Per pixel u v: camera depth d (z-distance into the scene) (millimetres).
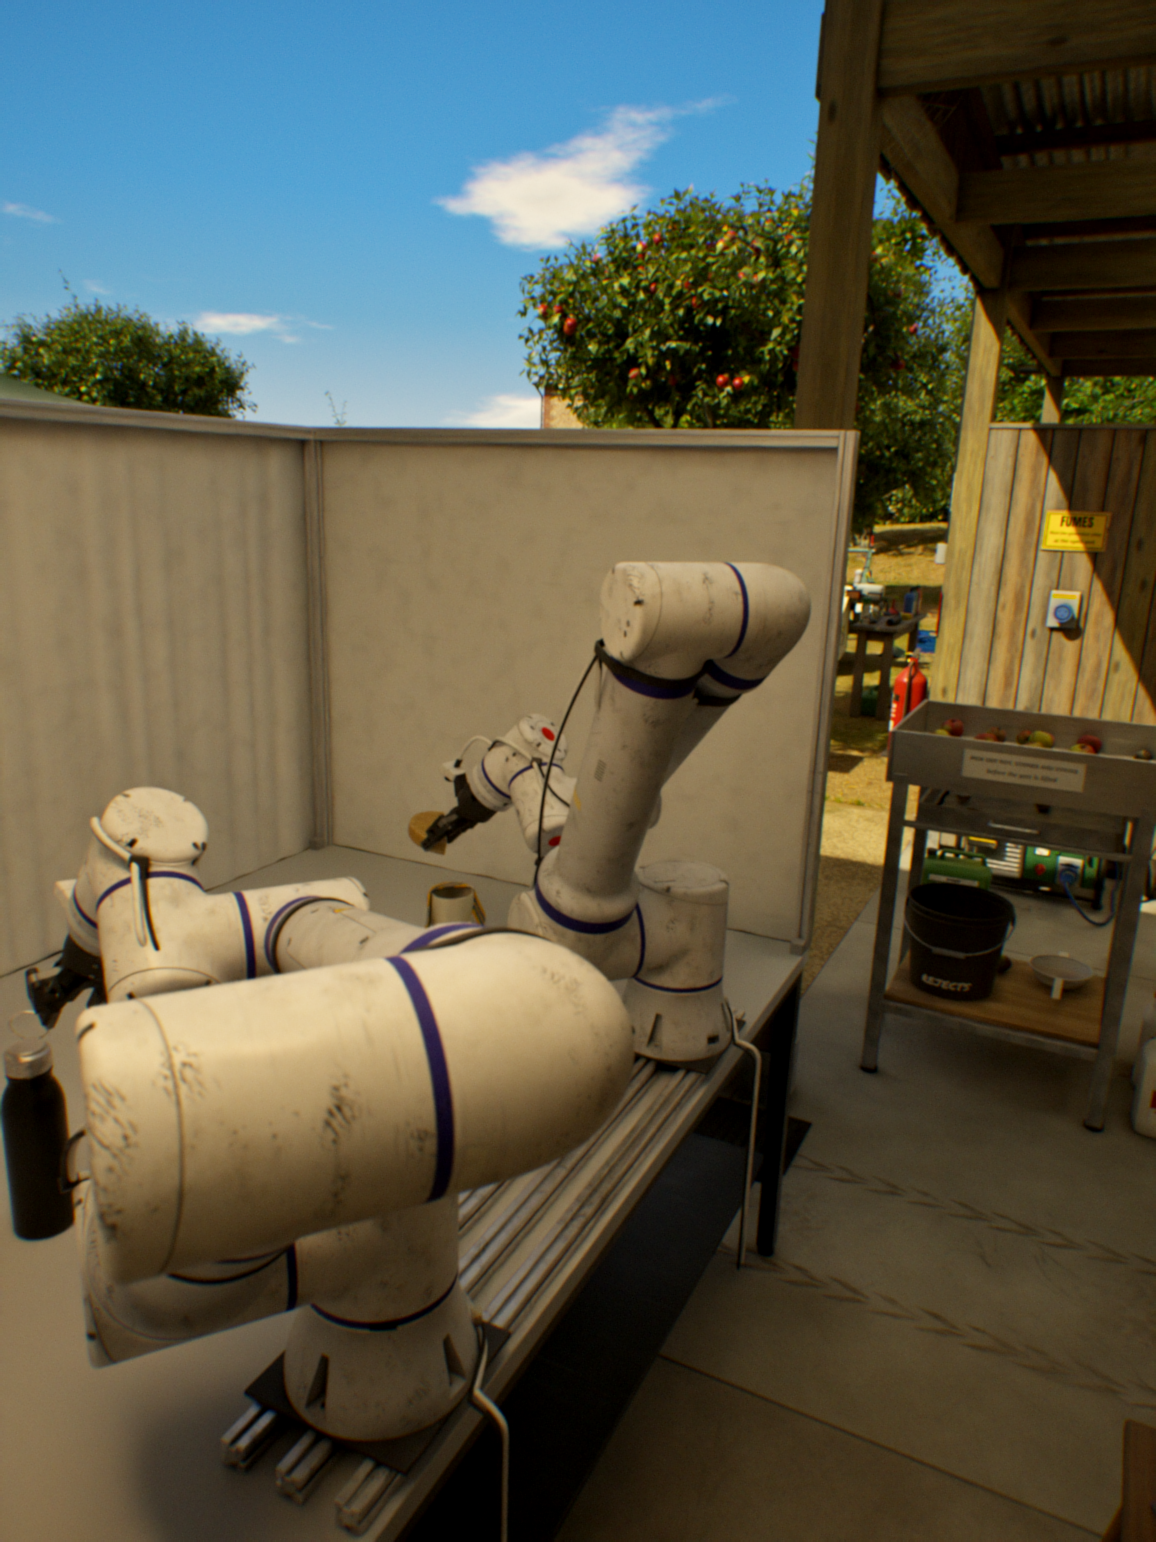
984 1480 1928
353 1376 1047
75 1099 1664
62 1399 1128
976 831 2998
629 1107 1677
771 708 2239
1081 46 2237
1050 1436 2023
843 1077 3240
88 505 2080
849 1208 2648
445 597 2532
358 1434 1047
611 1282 2048
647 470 2244
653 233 5921
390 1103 477
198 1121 444
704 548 2230
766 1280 2398
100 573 2124
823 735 2165
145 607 2238
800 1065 3300
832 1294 2362
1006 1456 1978
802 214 6143
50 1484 1033
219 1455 1069
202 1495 1027
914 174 3061
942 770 2982
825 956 4082
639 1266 2092
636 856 1576
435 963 531
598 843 1525
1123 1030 3584
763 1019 2032
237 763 2544
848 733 7845
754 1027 1979
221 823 2520
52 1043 1823
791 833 2279
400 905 2460
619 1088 544
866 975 3930
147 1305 851
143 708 2268
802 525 2127
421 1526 1559
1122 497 4655
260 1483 1041
